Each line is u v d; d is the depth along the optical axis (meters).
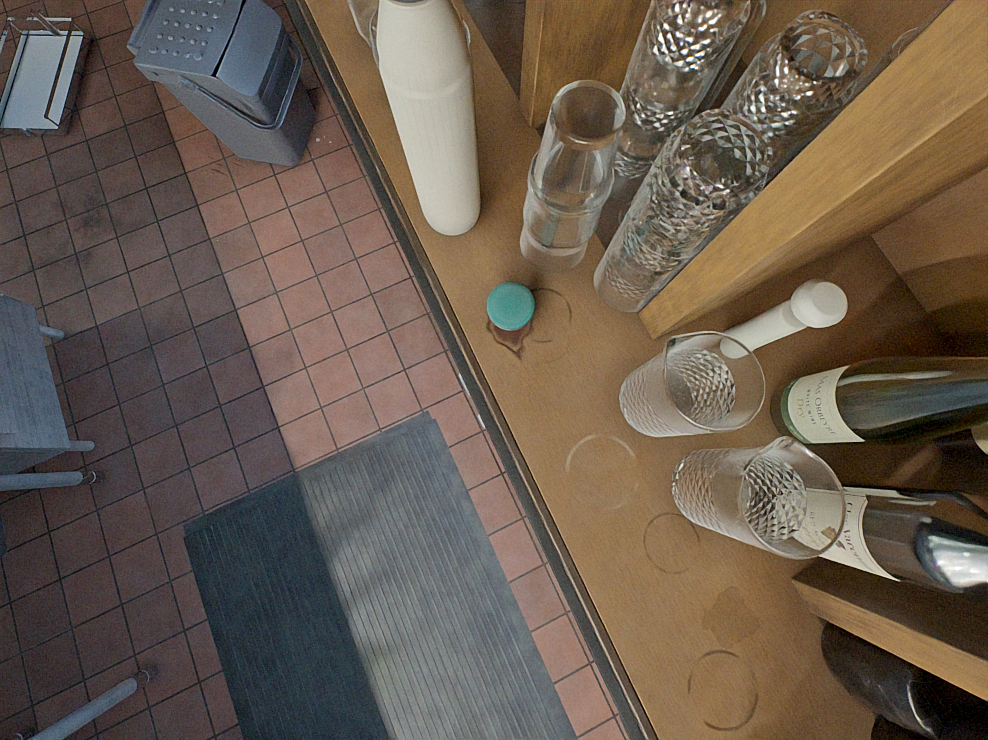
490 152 0.576
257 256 1.514
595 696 1.224
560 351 0.517
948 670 0.310
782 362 0.515
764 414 0.501
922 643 0.323
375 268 1.506
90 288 1.485
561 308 0.528
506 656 1.242
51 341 1.443
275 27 1.301
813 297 0.370
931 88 0.179
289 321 1.462
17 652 1.242
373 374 1.424
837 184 0.233
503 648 1.247
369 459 1.359
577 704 1.220
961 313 0.495
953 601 0.334
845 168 0.225
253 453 1.367
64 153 1.600
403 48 0.303
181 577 1.287
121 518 1.322
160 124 1.629
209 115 1.369
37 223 1.537
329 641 1.248
